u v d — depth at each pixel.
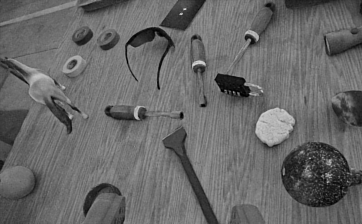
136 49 0.786
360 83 0.509
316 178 0.377
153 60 0.739
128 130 0.653
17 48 2.794
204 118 0.594
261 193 0.479
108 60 0.807
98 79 0.782
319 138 0.488
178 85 0.665
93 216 0.110
